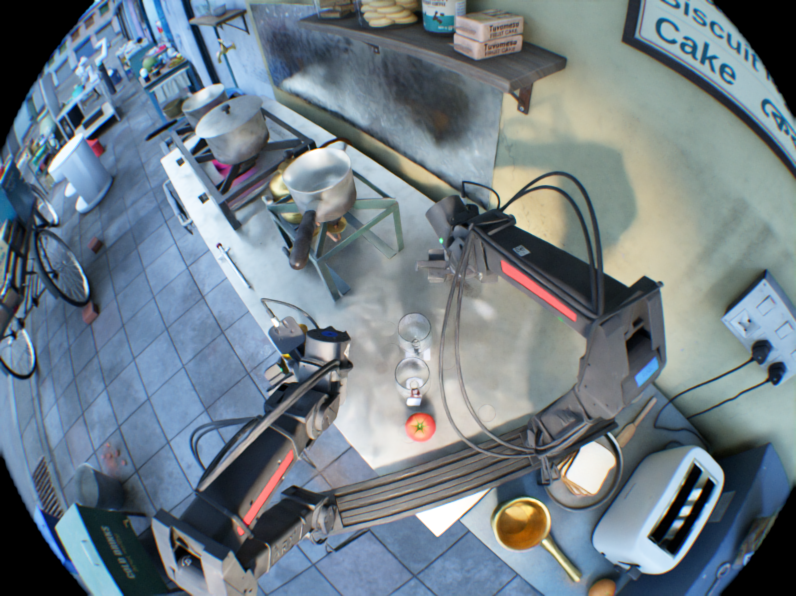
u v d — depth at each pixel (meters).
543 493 0.661
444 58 0.453
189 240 2.121
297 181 0.745
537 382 0.724
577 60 0.440
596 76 0.435
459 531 1.255
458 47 0.432
